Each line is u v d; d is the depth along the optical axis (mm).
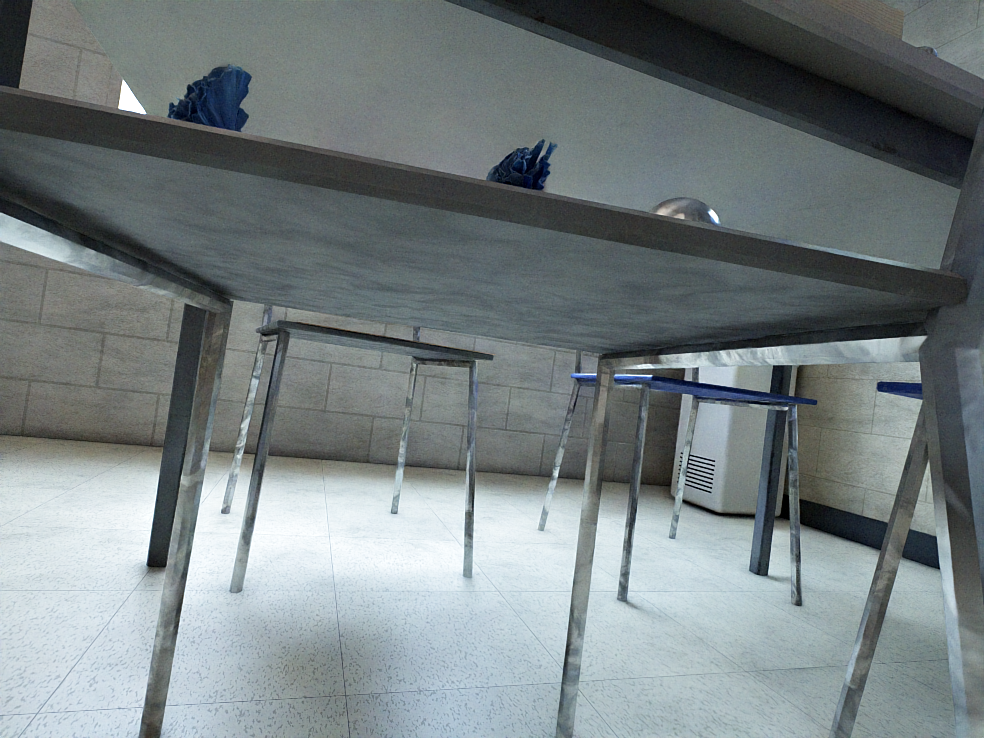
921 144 527
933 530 1706
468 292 313
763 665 853
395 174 162
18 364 1852
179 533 498
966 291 197
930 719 753
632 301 275
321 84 615
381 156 798
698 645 895
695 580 1242
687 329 343
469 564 1070
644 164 710
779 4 416
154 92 688
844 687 601
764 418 2138
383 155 793
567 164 741
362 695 636
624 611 1000
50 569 860
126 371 1955
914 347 215
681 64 436
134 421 1966
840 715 597
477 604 944
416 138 722
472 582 1046
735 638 943
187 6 505
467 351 1058
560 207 171
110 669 622
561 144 684
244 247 267
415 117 664
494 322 441
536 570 1166
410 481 1966
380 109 655
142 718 514
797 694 774
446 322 489
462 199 166
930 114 521
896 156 522
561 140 674
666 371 2704
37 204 233
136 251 322
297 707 598
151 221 237
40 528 1030
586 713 659
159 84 665
